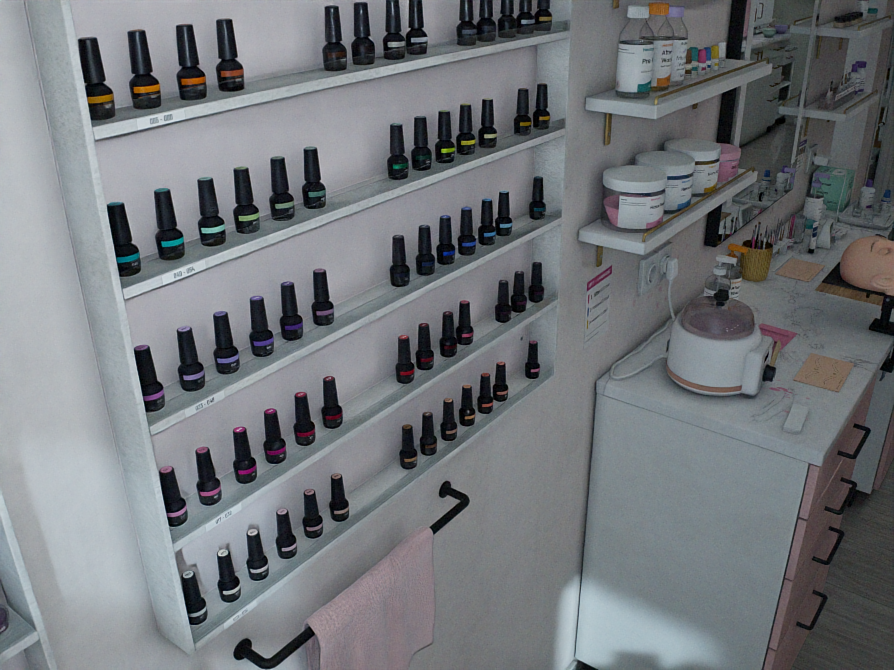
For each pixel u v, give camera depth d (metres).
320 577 1.210
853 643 2.297
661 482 1.807
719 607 1.832
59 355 0.788
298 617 1.192
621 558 1.955
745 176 1.879
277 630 1.162
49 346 0.778
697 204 1.697
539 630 1.938
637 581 1.950
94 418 0.838
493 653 1.765
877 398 2.643
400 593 1.260
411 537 1.291
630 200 1.516
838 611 2.407
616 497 1.898
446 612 1.547
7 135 0.695
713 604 1.839
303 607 1.196
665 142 1.763
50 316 0.771
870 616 2.385
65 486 0.830
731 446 1.671
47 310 0.767
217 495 0.941
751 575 1.751
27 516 0.803
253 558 1.028
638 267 1.845
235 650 1.097
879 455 2.704
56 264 0.762
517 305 1.386
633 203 1.517
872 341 1.962
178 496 0.901
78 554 0.863
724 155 1.806
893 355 1.999
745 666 1.846
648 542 1.888
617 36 1.499
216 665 1.078
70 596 0.867
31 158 0.717
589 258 1.639
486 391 1.373
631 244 1.509
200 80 0.780
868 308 2.128
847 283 1.978
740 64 1.792
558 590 1.966
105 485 0.869
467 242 1.213
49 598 0.847
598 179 1.583
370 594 1.202
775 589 1.727
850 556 2.617
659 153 1.680
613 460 1.865
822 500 1.725
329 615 1.149
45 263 0.753
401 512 1.337
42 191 0.733
